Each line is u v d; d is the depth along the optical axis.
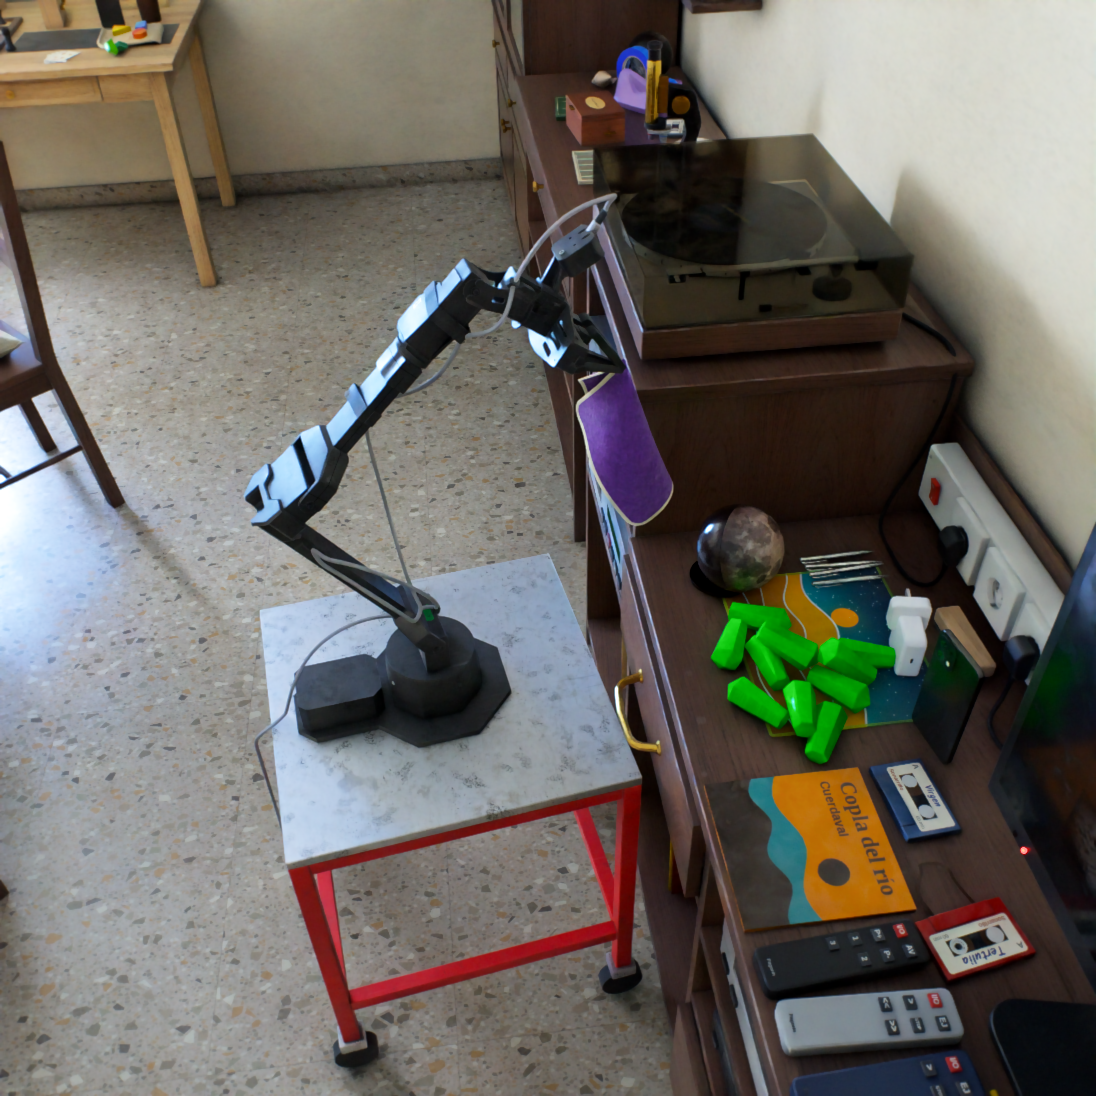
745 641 1.406
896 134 1.639
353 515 2.762
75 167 4.167
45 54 3.294
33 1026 1.775
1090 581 0.919
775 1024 1.029
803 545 1.549
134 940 1.887
